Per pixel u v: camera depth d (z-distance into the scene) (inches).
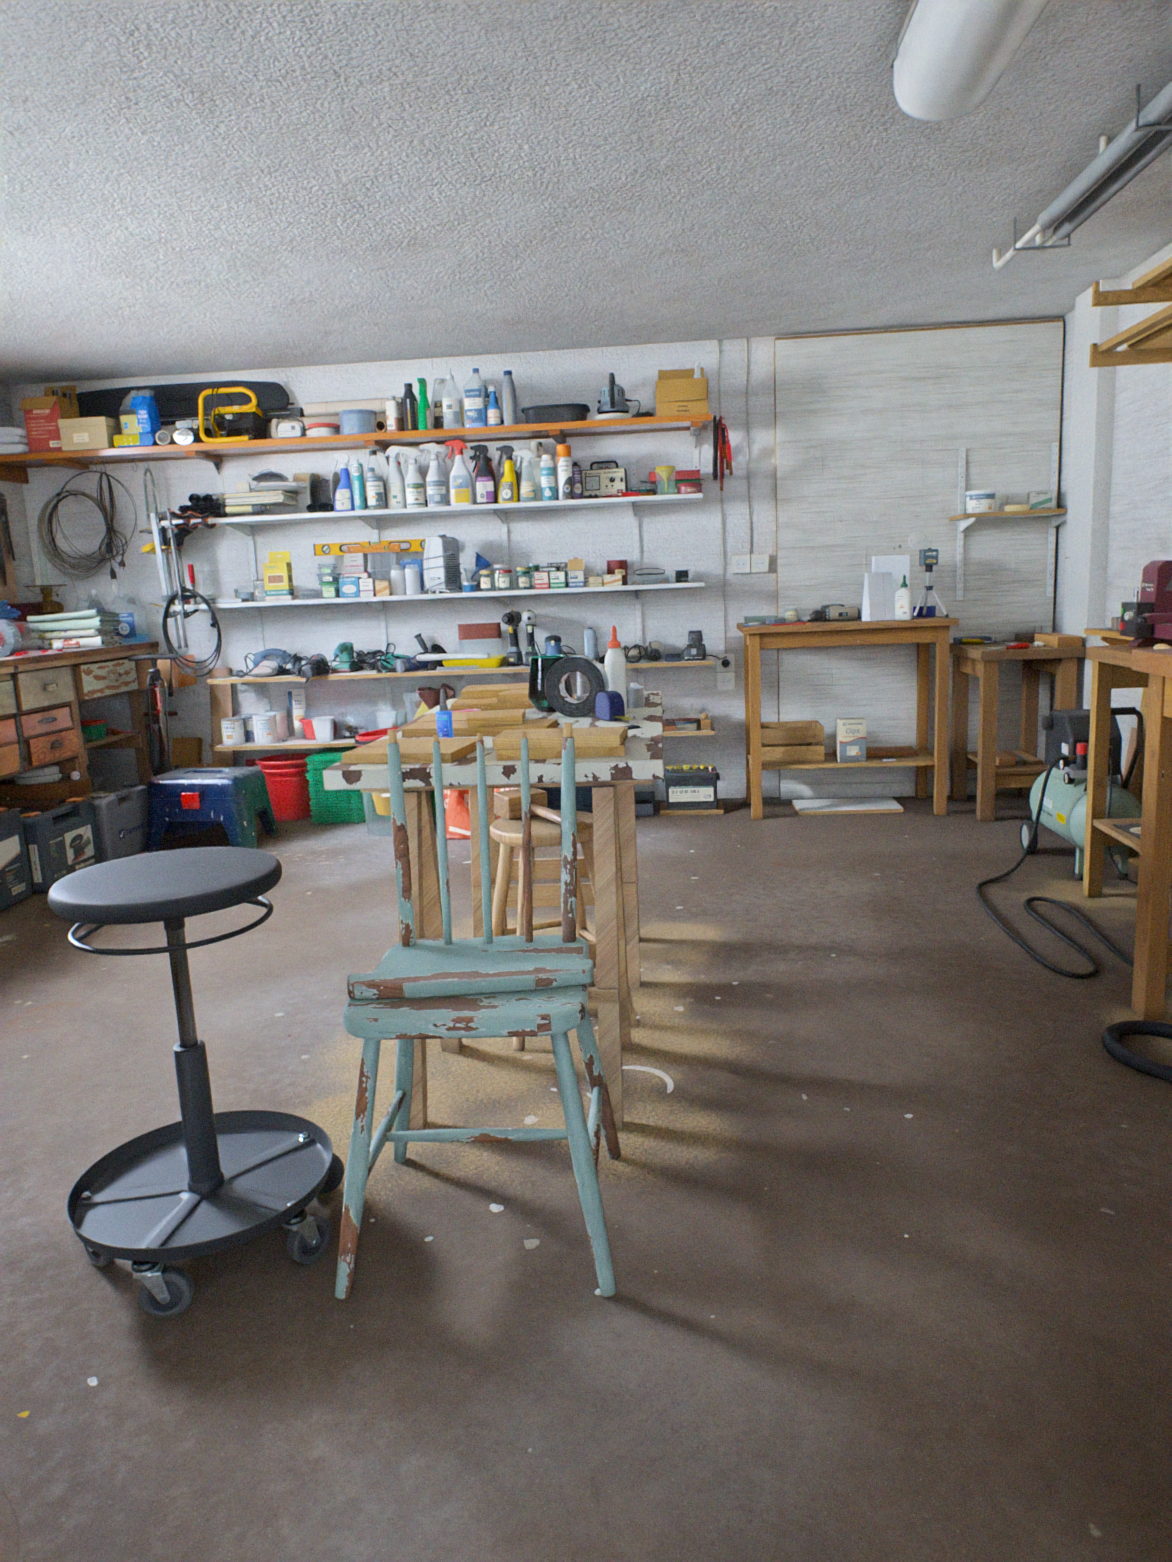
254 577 202.38
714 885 145.90
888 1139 78.76
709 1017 102.09
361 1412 54.76
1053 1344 57.35
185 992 66.40
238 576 203.08
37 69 83.76
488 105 92.77
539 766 75.78
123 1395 56.67
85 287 144.06
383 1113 86.12
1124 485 159.35
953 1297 61.40
